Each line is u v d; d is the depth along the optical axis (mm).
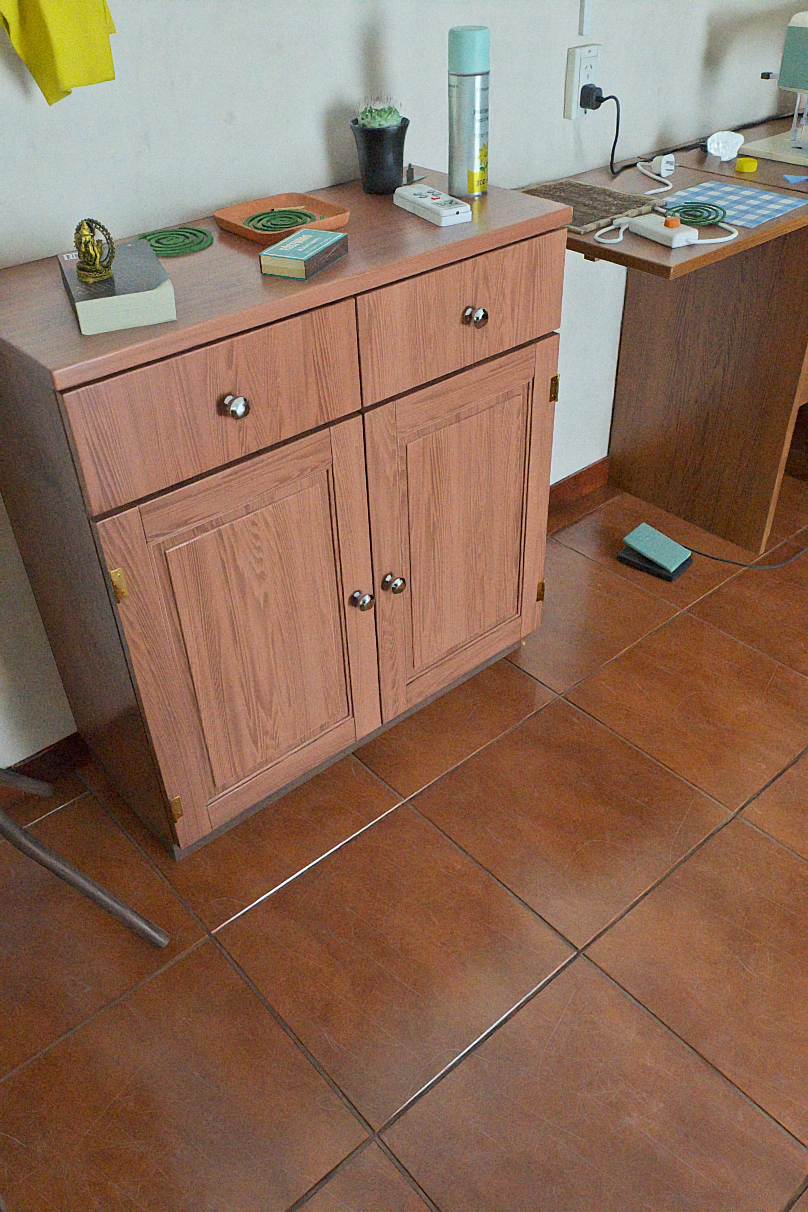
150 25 1254
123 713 1393
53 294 1182
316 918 1466
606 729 1765
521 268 1402
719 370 2052
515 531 1696
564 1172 1176
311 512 1349
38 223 1272
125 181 1322
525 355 1494
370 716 1646
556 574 2141
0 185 1221
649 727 1762
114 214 1332
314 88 1445
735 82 2085
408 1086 1264
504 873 1521
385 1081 1270
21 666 1558
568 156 1854
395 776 1686
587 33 1733
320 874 1529
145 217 1363
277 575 1360
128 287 1086
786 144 1962
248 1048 1310
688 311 2049
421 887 1505
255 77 1377
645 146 1986
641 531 2154
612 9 1762
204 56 1317
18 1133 1230
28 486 1273
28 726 1619
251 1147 1209
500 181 1769
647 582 2108
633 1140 1203
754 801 1621
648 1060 1282
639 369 2211
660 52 1893
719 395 2077
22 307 1150
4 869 1554
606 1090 1252
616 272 2106
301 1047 1311
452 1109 1239
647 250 1521
